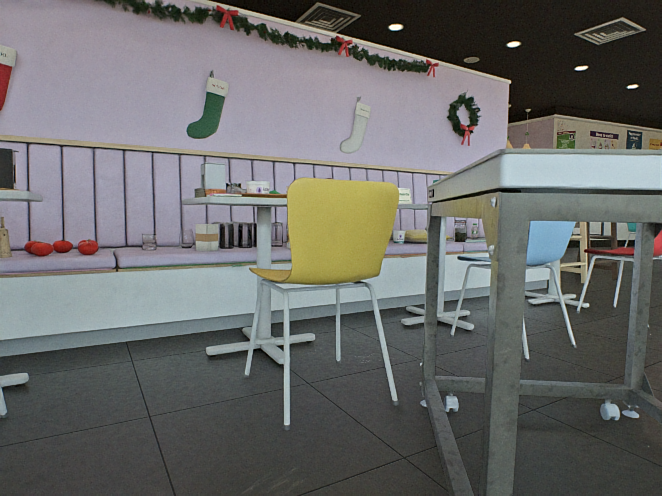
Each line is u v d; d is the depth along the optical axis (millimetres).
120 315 2150
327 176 3293
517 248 605
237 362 1939
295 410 1480
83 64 2488
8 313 1908
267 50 3058
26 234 2308
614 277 4613
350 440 1290
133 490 1035
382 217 1472
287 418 1351
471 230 3910
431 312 1471
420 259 3156
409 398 1591
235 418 1414
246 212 2949
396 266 3044
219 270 2394
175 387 1651
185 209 2740
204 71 2846
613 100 7988
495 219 619
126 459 1164
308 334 2265
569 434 1336
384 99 3614
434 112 3911
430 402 1306
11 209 2271
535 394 1454
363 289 2911
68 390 1598
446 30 5103
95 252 2152
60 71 2432
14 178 1780
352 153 3491
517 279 608
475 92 4164
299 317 2721
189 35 2779
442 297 2709
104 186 2506
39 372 1764
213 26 2852
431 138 3916
